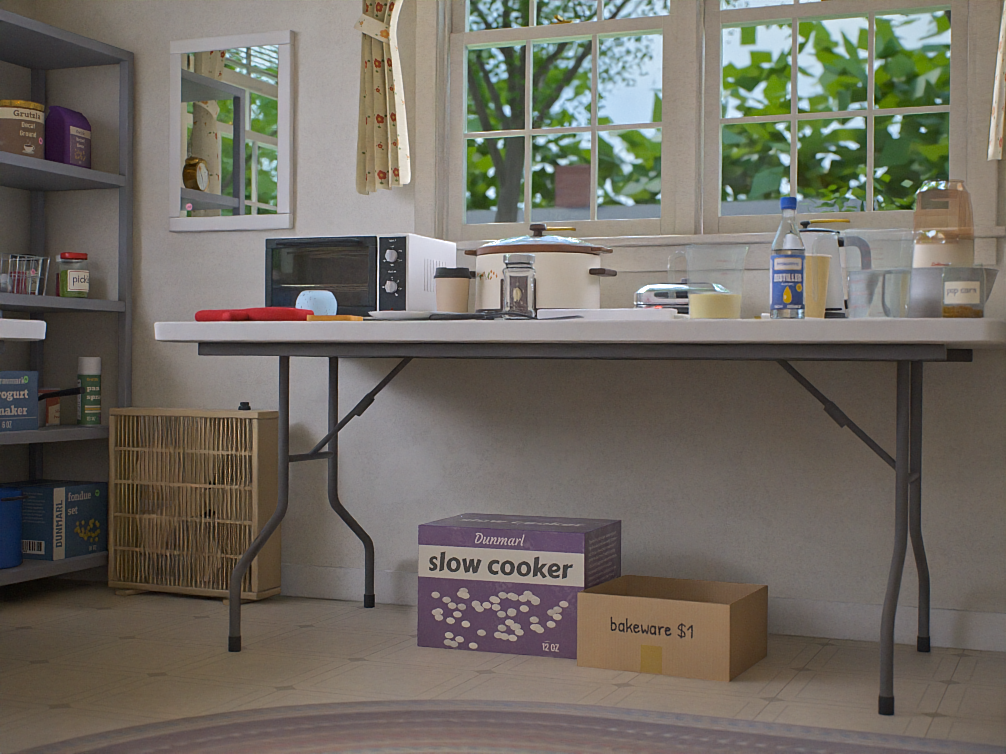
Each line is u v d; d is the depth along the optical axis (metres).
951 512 3.340
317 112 3.968
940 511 3.350
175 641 3.334
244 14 4.054
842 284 3.236
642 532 3.623
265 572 3.866
